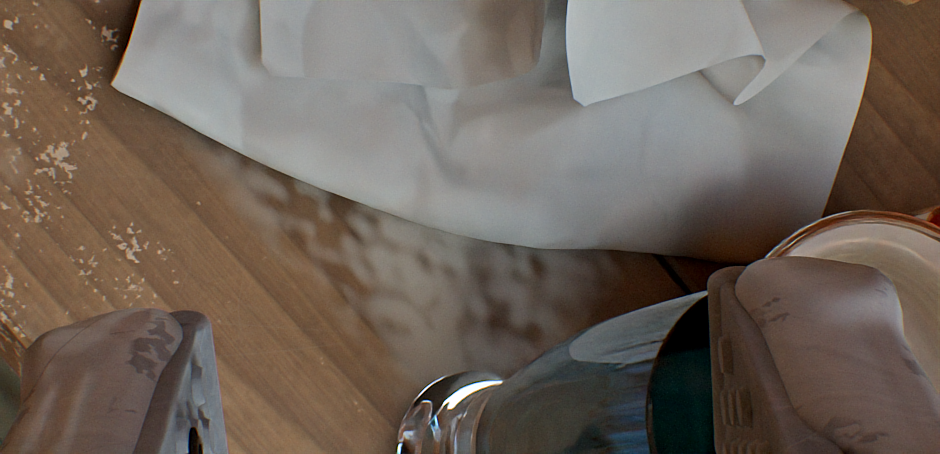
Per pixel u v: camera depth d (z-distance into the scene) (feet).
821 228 1.602
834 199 1.921
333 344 1.715
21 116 1.645
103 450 0.455
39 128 1.649
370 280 1.736
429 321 1.748
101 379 0.488
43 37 1.661
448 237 1.768
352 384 1.716
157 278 1.667
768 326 0.490
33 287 1.628
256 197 1.709
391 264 1.743
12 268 1.624
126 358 0.495
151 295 1.663
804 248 1.602
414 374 1.738
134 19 1.692
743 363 0.487
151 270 1.666
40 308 1.627
